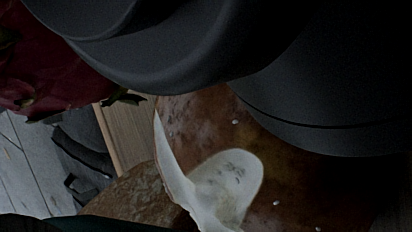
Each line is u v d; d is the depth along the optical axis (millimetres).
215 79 178
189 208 410
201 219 384
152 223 458
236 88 228
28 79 381
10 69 378
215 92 361
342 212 357
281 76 207
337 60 198
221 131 356
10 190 4135
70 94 399
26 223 64
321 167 350
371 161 364
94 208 508
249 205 356
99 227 69
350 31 191
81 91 402
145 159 564
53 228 66
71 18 184
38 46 380
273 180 350
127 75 192
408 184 373
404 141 215
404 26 191
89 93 407
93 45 199
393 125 211
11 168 3927
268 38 171
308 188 350
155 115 397
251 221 360
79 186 2959
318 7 187
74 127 2707
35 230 64
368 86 203
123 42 191
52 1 188
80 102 411
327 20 190
